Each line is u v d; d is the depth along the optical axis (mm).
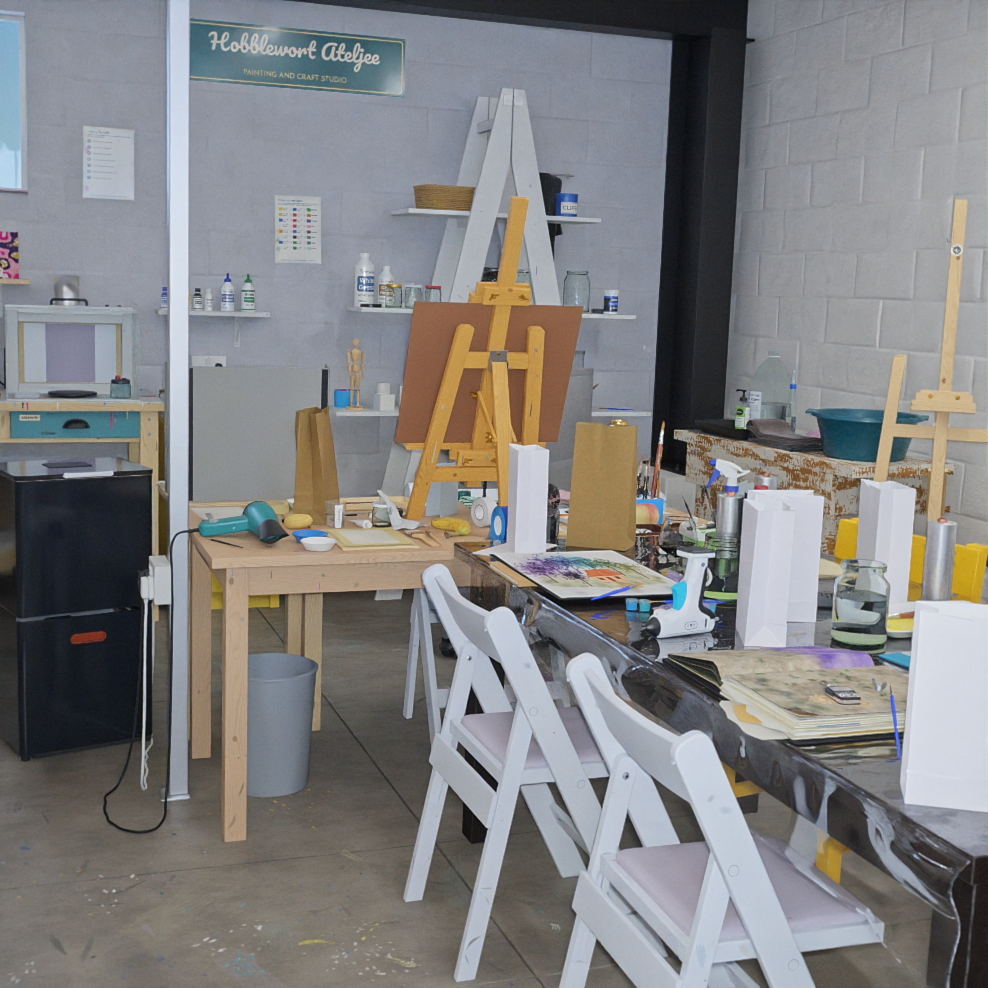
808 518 2699
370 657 5160
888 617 2743
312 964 2835
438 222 6365
